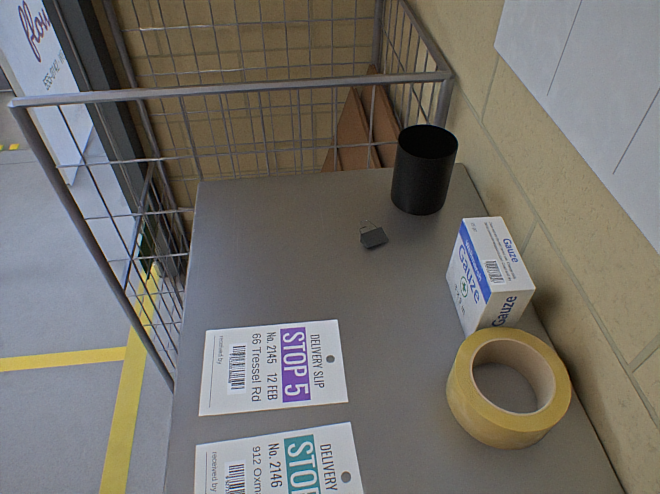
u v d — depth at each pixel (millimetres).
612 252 414
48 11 1012
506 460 430
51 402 1388
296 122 1403
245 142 1433
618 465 427
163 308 1627
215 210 659
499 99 606
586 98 402
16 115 670
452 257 548
